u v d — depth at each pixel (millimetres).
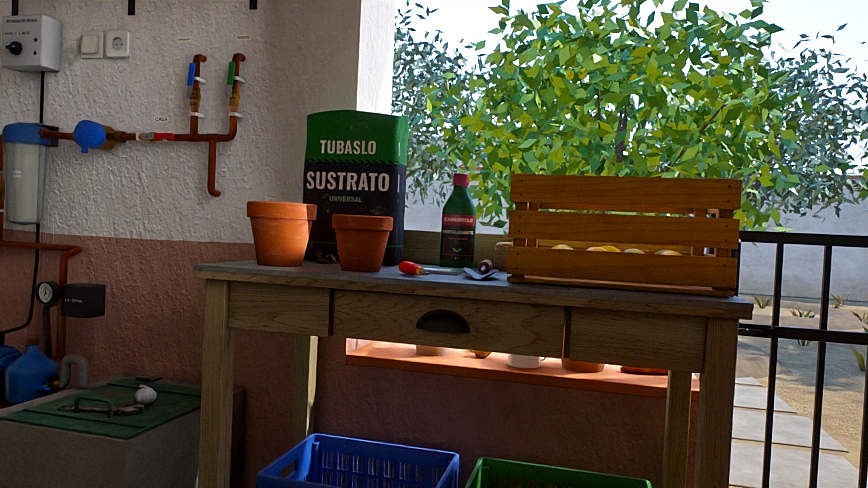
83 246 1970
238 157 1829
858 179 10622
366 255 1276
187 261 1876
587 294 1079
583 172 5191
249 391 1829
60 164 1988
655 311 1052
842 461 2668
